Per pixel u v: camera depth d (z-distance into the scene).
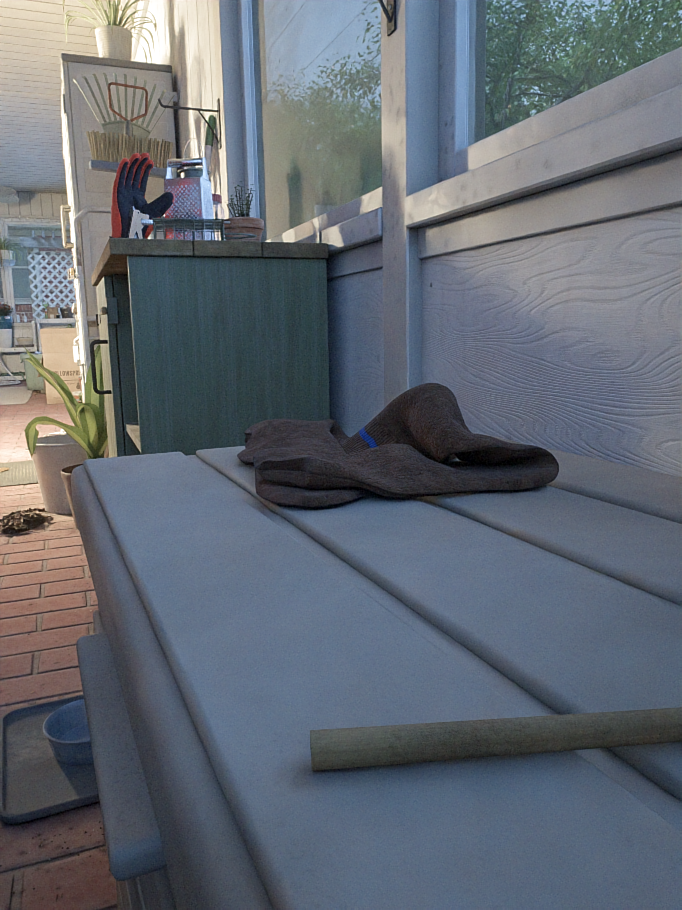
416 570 0.344
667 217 0.635
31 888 0.823
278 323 1.341
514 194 0.802
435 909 0.143
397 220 1.080
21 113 6.572
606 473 0.558
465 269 0.957
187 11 2.587
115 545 0.415
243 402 1.340
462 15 0.981
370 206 1.291
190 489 0.531
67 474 2.257
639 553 0.362
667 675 0.236
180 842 0.187
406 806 0.174
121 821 0.235
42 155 8.132
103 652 0.361
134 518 0.451
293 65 1.743
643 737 0.190
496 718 0.212
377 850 0.160
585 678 0.235
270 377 1.352
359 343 1.322
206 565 0.357
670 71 0.651
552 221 0.770
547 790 0.179
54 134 7.281
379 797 0.178
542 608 0.294
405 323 1.083
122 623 0.315
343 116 1.476
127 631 0.304
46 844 0.894
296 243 1.317
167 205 1.534
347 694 0.228
